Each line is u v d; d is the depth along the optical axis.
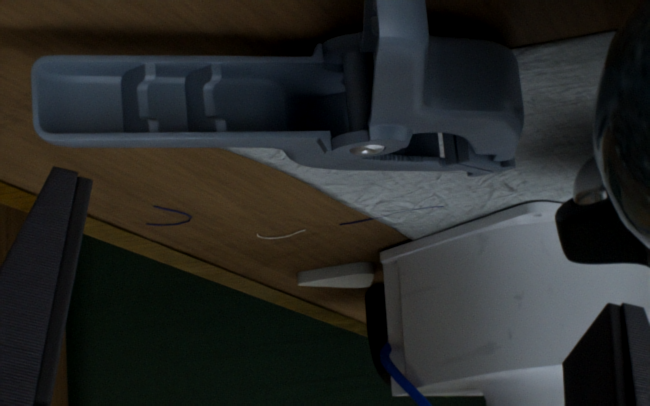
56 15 0.432
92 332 1.724
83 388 1.715
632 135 0.347
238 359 1.660
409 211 0.718
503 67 0.458
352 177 0.645
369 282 0.871
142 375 1.694
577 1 0.449
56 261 0.168
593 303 0.725
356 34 0.457
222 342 1.670
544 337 0.723
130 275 1.722
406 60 0.382
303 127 0.505
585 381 0.193
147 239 0.746
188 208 0.686
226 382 1.659
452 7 0.448
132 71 0.450
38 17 0.433
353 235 0.769
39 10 0.427
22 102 0.512
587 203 0.589
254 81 0.471
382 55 0.375
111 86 0.452
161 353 1.691
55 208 0.174
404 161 0.505
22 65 0.474
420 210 0.718
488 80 0.452
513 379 0.746
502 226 0.738
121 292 1.721
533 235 0.734
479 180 0.667
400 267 0.798
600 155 0.378
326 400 1.618
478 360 0.740
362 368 1.612
